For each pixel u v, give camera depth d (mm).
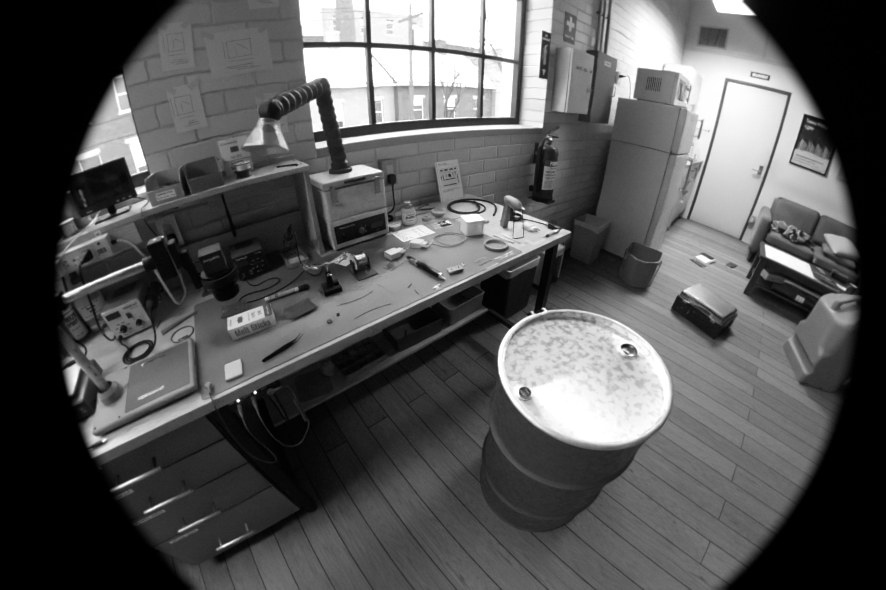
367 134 1386
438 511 1044
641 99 2106
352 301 841
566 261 2717
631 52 2220
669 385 672
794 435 1135
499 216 1406
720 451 1157
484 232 1249
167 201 659
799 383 1423
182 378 545
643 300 2228
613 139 2370
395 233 1225
